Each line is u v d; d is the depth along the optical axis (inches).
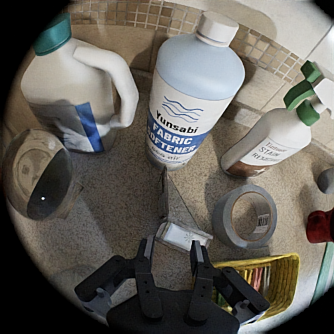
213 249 10.57
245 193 10.92
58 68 4.66
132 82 7.05
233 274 4.54
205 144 13.73
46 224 7.86
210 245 10.64
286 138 7.82
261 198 11.39
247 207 12.49
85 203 9.53
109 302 2.89
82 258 7.89
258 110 14.29
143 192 11.00
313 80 4.94
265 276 9.86
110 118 9.35
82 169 10.34
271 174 14.35
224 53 5.10
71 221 8.70
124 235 9.50
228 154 12.06
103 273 3.57
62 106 5.94
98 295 2.84
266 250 11.36
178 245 7.31
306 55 8.46
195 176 12.44
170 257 9.67
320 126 13.87
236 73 5.39
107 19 8.42
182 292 3.68
